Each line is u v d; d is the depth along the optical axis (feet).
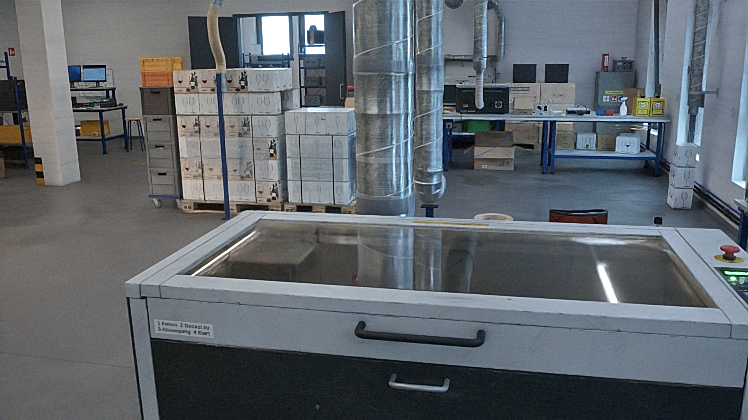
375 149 6.266
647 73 33.685
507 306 3.681
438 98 9.956
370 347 3.881
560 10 37.440
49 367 11.828
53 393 10.896
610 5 36.790
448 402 3.856
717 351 3.438
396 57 6.056
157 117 23.344
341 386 3.988
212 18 20.042
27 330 13.461
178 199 24.042
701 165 23.572
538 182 28.115
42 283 16.304
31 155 34.192
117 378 11.416
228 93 22.185
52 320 13.977
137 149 39.993
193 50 40.477
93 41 44.345
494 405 3.796
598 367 3.604
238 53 42.455
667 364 3.514
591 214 5.516
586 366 3.618
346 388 3.984
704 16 21.295
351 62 40.822
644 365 3.544
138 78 44.262
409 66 6.157
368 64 6.069
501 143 32.092
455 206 23.947
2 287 16.034
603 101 36.462
